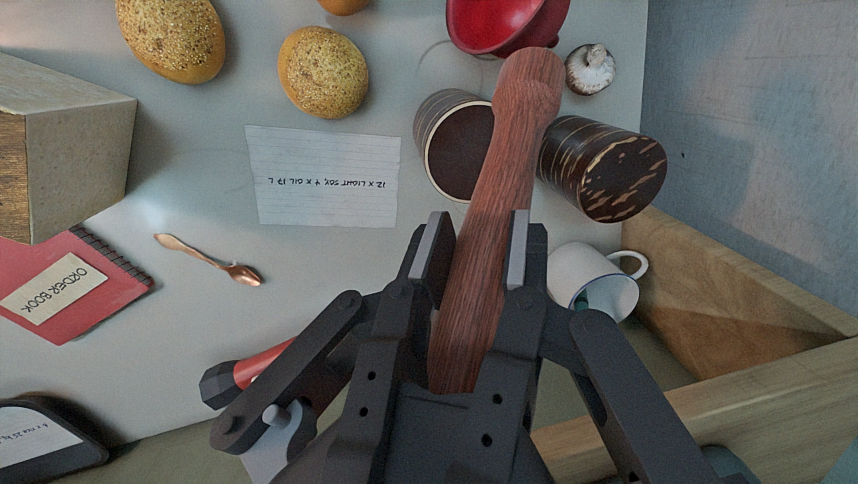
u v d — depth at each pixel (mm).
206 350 436
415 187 363
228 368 420
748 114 316
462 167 250
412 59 302
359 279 413
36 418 450
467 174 254
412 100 319
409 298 109
